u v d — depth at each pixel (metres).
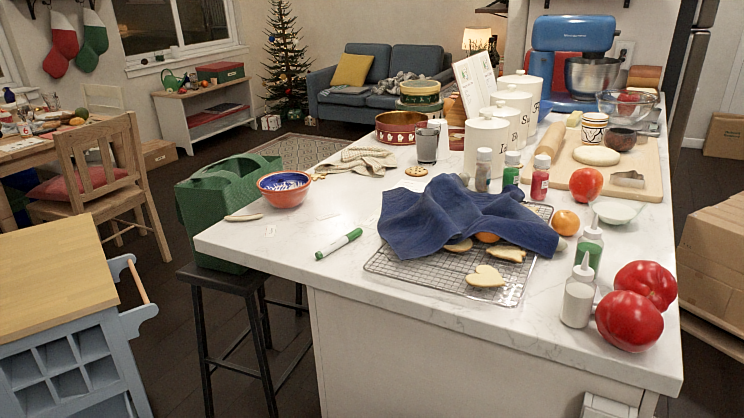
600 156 1.333
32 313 1.212
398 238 1.003
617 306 0.686
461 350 0.861
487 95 1.833
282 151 4.392
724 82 3.813
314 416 1.725
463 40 4.431
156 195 3.594
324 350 1.055
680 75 2.173
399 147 1.599
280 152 4.369
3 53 3.368
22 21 3.321
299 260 0.979
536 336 0.750
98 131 2.196
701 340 2.001
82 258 1.448
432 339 0.885
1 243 1.551
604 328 0.704
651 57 2.134
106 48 3.784
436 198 1.107
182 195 1.363
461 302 0.834
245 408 1.769
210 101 4.946
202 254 1.439
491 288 0.868
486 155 1.200
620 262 0.929
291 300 2.355
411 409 0.995
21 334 1.162
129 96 4.134
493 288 0.868
